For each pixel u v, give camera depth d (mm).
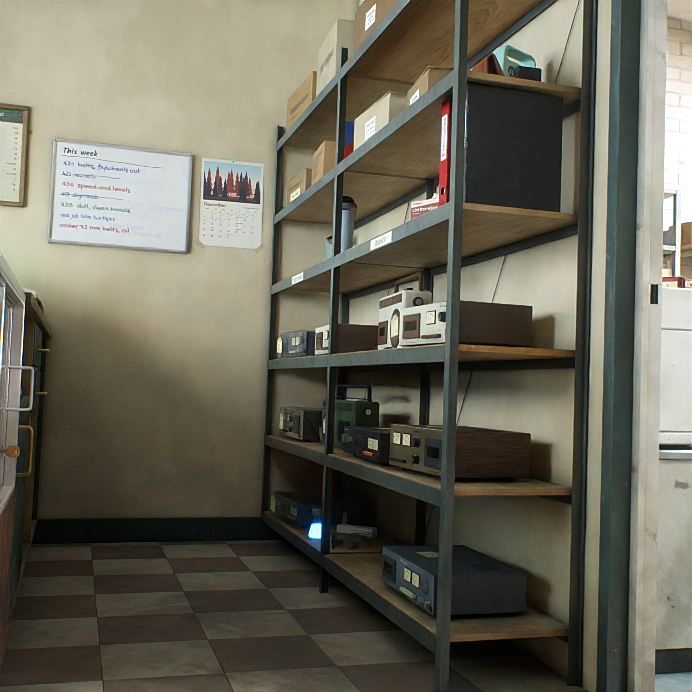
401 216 3703
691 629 2393
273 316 4253
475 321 2362
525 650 2533
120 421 4039
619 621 2146
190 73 4192
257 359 4238
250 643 2523
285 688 2159
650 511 2162
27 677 2171
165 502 4085
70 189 4001
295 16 4357
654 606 2156
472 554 2632
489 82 2281
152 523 4051
